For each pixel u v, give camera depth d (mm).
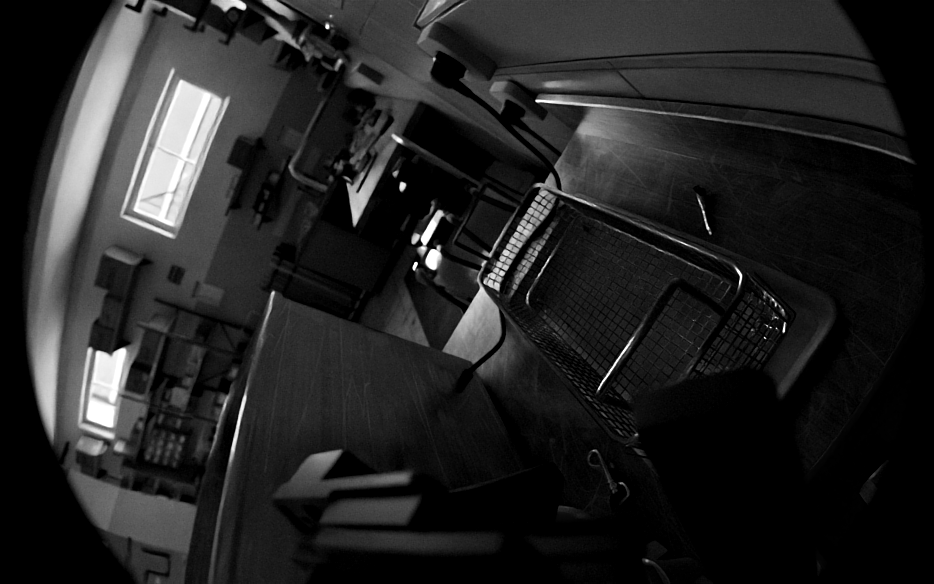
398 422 349
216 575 162
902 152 164
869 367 209
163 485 4750
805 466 220
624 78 349
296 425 281
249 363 440
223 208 3753
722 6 143
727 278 286
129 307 3770
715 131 297
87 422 4183
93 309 3667
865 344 215
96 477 4193
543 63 332
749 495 54
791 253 276
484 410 450
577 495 352
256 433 254
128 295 3578
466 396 456
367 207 1743
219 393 3998
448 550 56
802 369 227
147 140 3331
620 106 379
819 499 201
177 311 3881
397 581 68
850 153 200
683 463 56
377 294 4060
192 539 313
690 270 339
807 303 250
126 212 3531
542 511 161
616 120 419
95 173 3124
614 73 350
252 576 174
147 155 3408
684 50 190
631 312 375
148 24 2807
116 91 2849
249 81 3387
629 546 50
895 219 219
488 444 394
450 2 319
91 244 3433
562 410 406
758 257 297
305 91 3579
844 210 252
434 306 2856
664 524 279
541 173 1646
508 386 490
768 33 140
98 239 3442
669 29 181
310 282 4196
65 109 1842
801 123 221
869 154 186
